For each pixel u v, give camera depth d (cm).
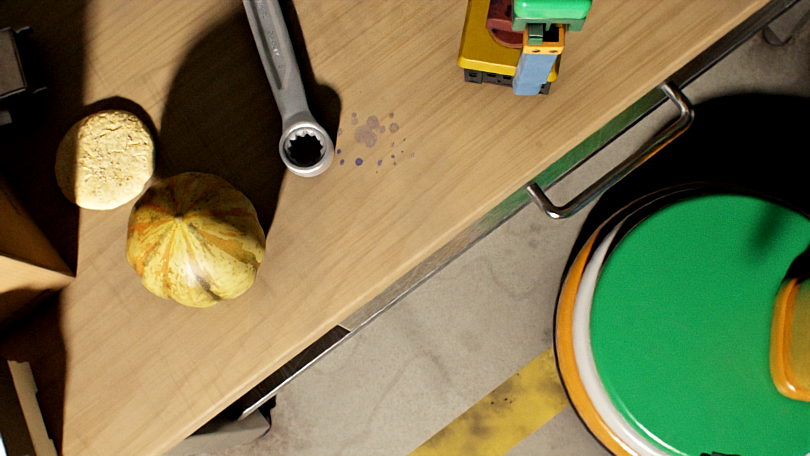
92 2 81.6
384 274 76.7
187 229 69.4
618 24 78.7
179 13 81.0
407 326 155.9
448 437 152.9
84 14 81.4
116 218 78.6
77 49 81.0
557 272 155.8
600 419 143.1
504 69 70.7
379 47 79.5
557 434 152.0
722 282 136.2
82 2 81.6
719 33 78.9
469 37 70.9
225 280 70.8
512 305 155.4
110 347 77.1
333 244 77.3
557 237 156.6
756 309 135.3
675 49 78.1
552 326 152.1
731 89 158.6
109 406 76.4
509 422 152.7
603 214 156.8
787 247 136.4
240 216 71.4
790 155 156.5
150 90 80.1
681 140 157.8
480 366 154.3
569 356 144.8
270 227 77.8
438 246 79.0
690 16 78.4
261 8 79.6
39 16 81.6
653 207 142.4
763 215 137.2
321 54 79.7
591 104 77.8
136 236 71.3
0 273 67.9
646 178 157.2
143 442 75.8
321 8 80.3
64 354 77.2
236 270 70.9
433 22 79.6
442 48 79.2
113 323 77.4
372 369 155.2
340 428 154.1
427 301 156.3
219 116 79.4
